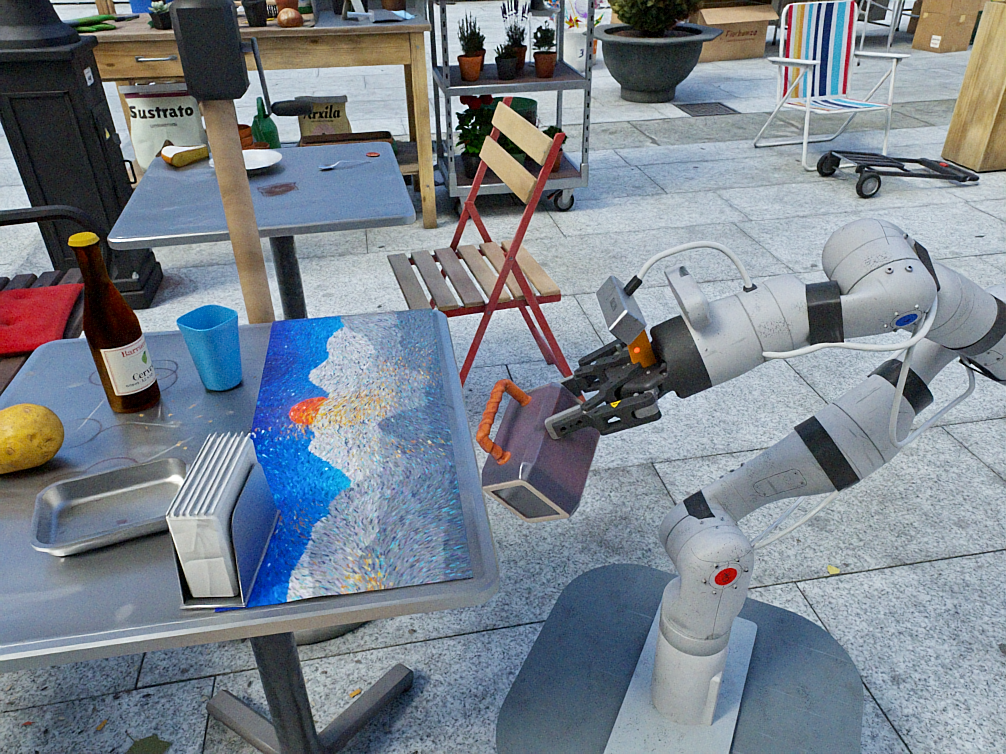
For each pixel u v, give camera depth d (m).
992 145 4.049
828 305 0.666
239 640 1.577
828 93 4.436
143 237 1.498
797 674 1.140
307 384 1.029
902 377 0.734
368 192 1.716
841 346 0.678
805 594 1.662
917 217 3.590
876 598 1.651
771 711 1.089
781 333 0.682
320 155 1.972
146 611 0.704
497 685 1.478
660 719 1.068
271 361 1.083
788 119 5.205
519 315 2.799
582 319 2.766
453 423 0.950
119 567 0.751
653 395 0.687
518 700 1.107
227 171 1.246
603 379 0.761
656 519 1.866
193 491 0.678
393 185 1.757
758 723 1.073
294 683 1.151
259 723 1.352
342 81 6.513
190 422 0.959
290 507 0.819
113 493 0.843
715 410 2.262
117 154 2.755
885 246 0.669
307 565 0.745
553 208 3.772
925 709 1.428
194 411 0.980
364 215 1.590
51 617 0.700
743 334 0.684
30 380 1.049
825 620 1.602
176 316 2.824
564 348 2.588
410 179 4.095
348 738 1.333
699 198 3.867
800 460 0.906
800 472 0.909
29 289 1.870
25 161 2.562
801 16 4.258
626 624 1.220
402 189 1.733
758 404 2.286
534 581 1.701
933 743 1.372
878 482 1.977
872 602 1.642
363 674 1.504
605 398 0.709
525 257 2.106
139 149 3.363
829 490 0.916
